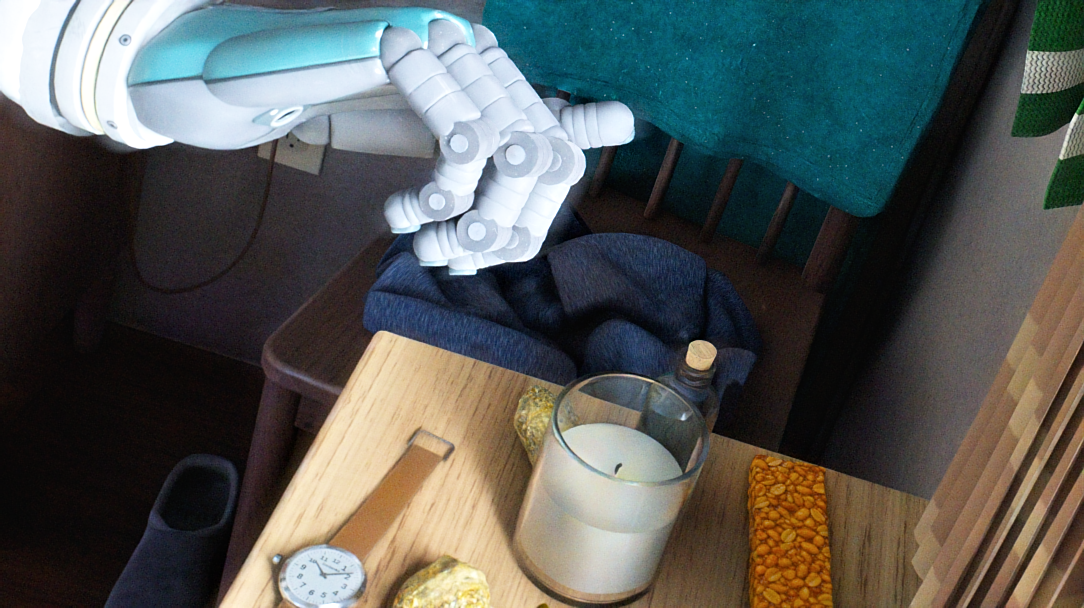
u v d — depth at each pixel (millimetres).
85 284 1609
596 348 1272
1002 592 612
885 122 1442
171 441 1681
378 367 862
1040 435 636
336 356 1232
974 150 1501
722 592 807
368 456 805
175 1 504
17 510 1544
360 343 1253
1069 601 557
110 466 1627
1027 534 601
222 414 1737
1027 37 1429
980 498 688
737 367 1284
